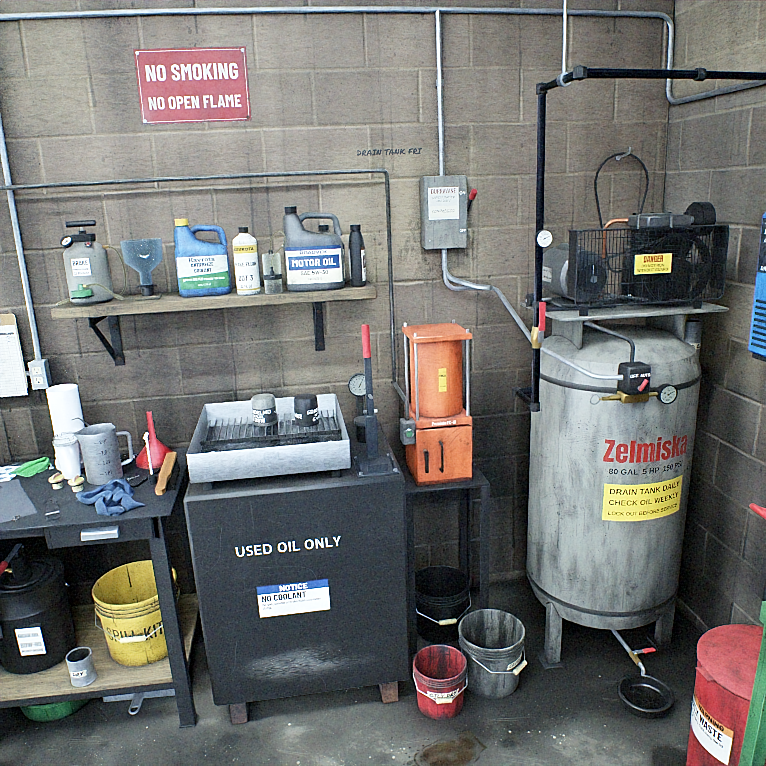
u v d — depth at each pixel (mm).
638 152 2661
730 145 2286
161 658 2357
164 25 2266
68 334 2502
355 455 2336
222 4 2277
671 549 2336
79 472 2364
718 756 1849
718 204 2383
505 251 2687
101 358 2547
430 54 2433
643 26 2525
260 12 2290
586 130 2604
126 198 2403
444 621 2668
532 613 2896
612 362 2135
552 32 2479
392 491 2150
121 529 2072
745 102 2187
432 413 2463
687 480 2321
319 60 2379
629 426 2151
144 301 2300
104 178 2372
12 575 2309
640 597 2337
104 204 2399
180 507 2655
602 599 2347
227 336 2605
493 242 2669
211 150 2405
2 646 2260
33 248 2397
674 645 2621
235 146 2415
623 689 2399
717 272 2206
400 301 2675
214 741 2254
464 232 2545
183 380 2622
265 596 2182
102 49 2255
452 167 2561
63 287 2452
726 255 2152
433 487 2494
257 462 2081
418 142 2515
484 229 2650
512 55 2480
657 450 2177
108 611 2254
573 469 2273
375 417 2245
